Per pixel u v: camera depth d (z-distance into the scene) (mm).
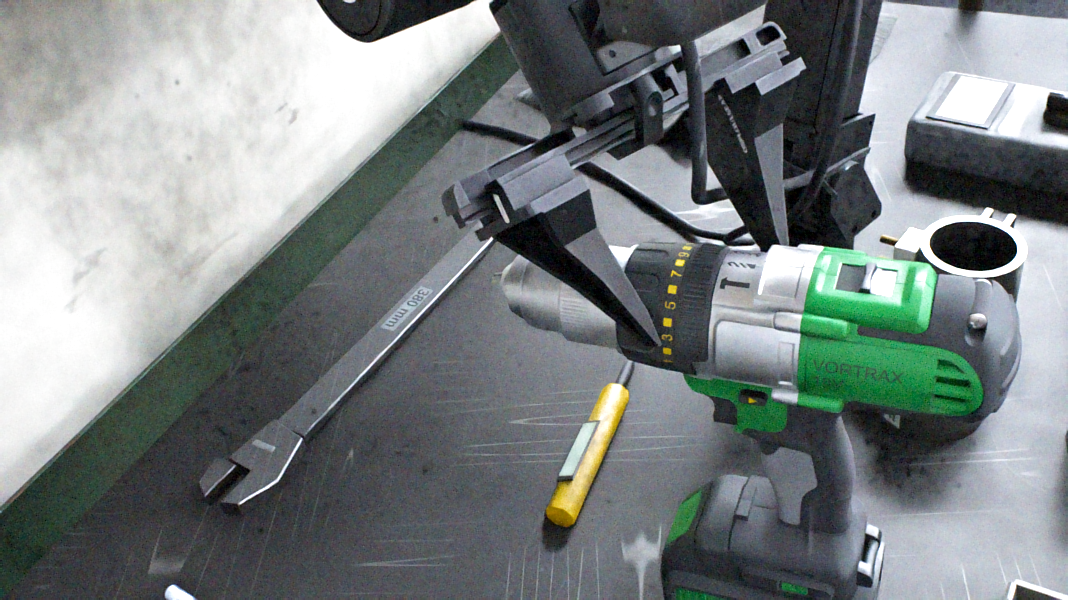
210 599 636
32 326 686
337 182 929
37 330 690
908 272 433
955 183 850
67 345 713
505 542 641
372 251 876
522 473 680
